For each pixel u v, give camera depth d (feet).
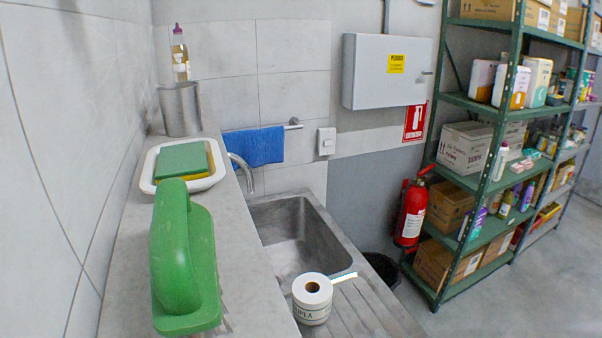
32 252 0.406
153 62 2.558
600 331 3.739
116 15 1.235
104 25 1.037
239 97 3.368
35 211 0.448
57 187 0.561
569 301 4.642
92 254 0.685
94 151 0.851
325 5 3.275
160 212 0.619
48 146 0.542
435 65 4.273
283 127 3.451
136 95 1.659
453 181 4.360
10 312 0.296
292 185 4.166
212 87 3.199
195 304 0.535
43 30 0.523
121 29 1.341
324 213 3.669
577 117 8.322
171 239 0.537
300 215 4.190
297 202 4.117
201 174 1.227
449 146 4.534
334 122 4.000
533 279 5.455
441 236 4.841
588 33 3.646
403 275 6.108
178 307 0.512
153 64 2.549
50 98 0.567
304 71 3.537
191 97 1.747
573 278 5.198
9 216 0.359
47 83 0.553
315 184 4.314
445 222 4.833
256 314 0.671
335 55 3.598
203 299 0.578
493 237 4.718
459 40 4.261
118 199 1.037
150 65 2.351
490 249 5.440
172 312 0.522
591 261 5.548
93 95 0.889
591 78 4.656
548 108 3.926
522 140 4.798
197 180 1.159
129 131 1.388
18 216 0.387
